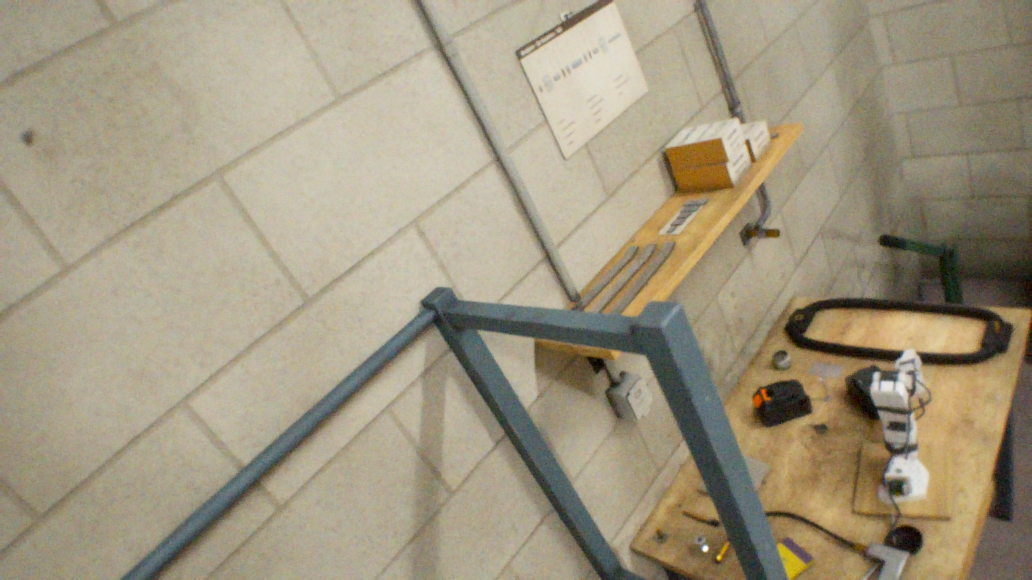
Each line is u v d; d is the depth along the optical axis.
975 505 0.985
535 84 1.032
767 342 1.603
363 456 0.862
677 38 1.301
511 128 1.009
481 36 0.959
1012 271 2.287
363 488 0.864
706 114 1.386
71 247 0.616
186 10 0.675
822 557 1.053
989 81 1.938
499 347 1.016
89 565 0.634
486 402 0.994
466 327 0.868
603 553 1.160
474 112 0.958
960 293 2.059
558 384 1.113
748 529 0.707
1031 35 1.757
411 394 0.909
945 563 0.933
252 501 0.760
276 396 0.776
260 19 0.733
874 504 1.076
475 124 0.960
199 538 0.717
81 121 0.613
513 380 1.041
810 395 1.384
